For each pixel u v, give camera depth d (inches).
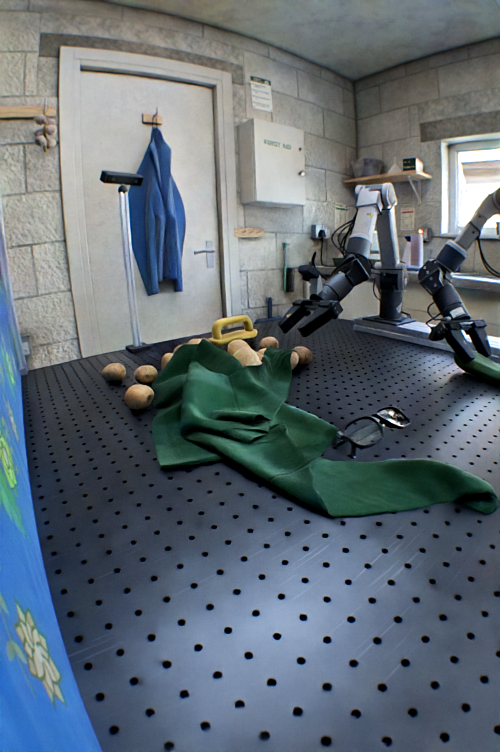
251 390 23.28
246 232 72.65
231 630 8.56
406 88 67.27
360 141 83.92
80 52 42.14
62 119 45.27
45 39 38.31
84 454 17.54
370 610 8.71
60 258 53.42
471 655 6.72
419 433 18.33
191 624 8.61
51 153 46.81
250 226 73.67
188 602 9.34
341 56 65.15
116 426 20.65
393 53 60.79
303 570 10.42
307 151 76.45
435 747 4.75
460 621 7.78
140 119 54.15
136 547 11.49
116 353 37.25
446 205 73.13
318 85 72.24
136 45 47.19
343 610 8.83
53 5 36.13
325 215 85.41
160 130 55.05
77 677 6.71
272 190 67.44
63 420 21.53
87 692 6.36
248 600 9.41
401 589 9.25
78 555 10.93
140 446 18.36
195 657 7.61
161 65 50.76
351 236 30.76
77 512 13.15
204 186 65.93
